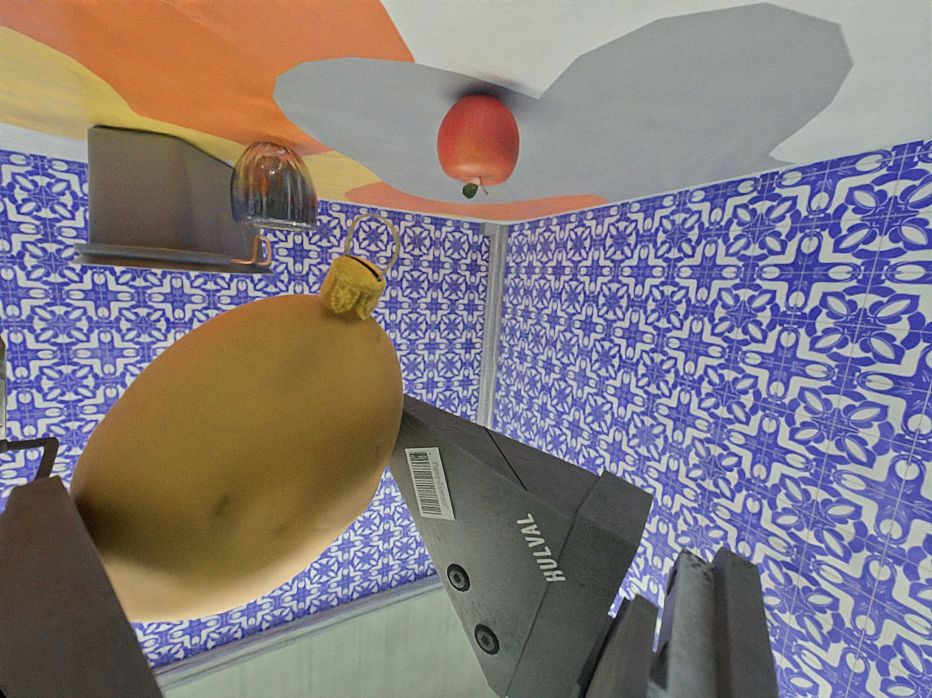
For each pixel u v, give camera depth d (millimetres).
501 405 872
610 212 567
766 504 387
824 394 345
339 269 76
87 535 57
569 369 657
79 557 54
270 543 74
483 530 102
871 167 317
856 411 326
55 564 53
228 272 444
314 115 311
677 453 474
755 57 202
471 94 258
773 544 383
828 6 167
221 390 65
